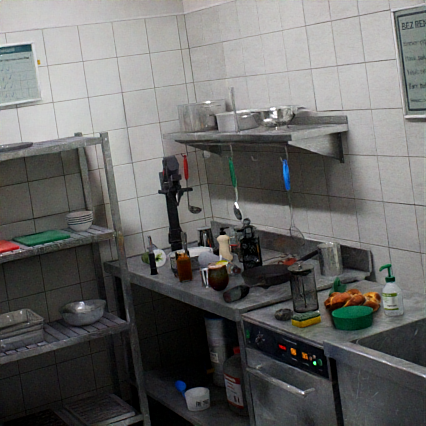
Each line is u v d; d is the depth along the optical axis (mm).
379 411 2839
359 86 3792
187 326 5124
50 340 4365
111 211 4480
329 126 3892
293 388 3181
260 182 4657
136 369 4513
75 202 4818
